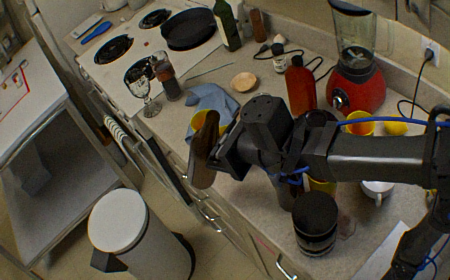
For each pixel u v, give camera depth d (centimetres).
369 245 71.0
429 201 69.8
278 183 62.1
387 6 47.3
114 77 147.2
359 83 86.1
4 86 187.2
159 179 193.8
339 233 75.5
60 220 193.3
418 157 34.8
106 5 193.6
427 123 35.8
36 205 208.1
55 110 154.7
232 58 130.3
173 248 156.9
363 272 66.4
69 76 224.1
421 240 44.4
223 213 125.4
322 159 46.8
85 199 198.7
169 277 157.9
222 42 139.4
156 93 129.9
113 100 137.3
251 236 114.6
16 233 196.4
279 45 109.9
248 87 115.9
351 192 81.3
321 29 111.1
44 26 193.4
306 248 69.9
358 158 42.0
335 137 47.0
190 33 147.7
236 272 168.6
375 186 79.3
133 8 189.7
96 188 201.9
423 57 79.7
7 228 234.7
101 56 169.5
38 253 180.6
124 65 151.2
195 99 117.6
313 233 63.2
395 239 68.4
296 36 121.7
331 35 107.2
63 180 215.6
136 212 135.9
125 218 135.1
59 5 194.0
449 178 29.6
